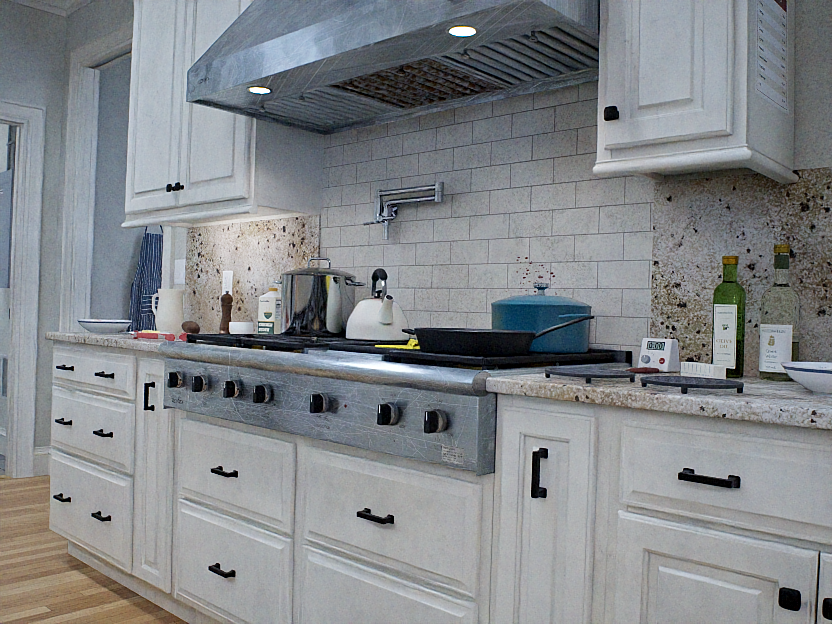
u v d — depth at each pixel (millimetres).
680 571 1280
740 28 1529
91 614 2513
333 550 1895
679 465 1280
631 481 1342
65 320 4407
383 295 2339
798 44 1751
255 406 2028
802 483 1146
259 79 2186
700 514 1259
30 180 4427
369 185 2703
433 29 1795
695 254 1889
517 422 1506
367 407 1738
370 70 2121
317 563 1903
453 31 1800
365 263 2707
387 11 1829
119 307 4867
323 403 1812
